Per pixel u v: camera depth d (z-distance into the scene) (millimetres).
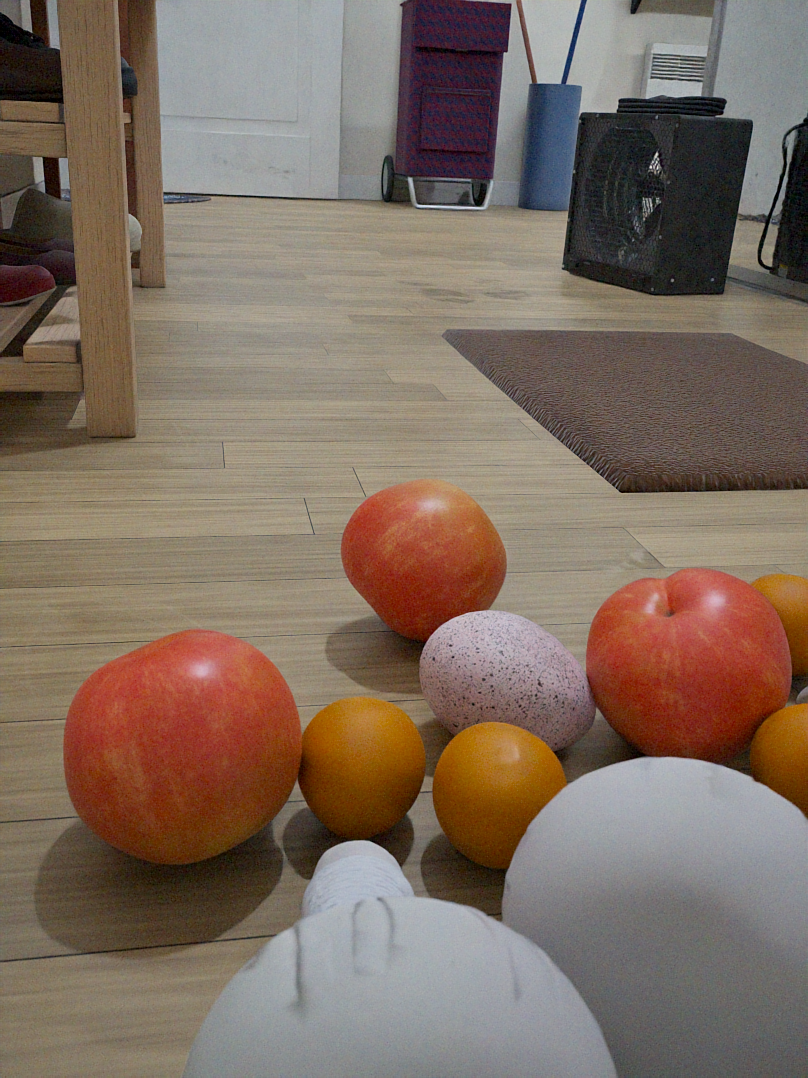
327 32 3518
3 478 727
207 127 3586
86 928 327
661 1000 248
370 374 1095
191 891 345
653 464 796
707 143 1703
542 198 3797
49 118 739
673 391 1041
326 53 3543
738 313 1632
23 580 569
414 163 3509
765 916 239
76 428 852
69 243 1198
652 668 393
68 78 724
